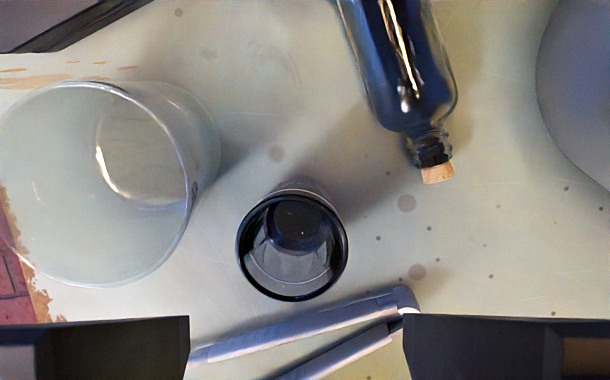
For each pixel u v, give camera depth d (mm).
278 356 333
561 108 253
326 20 291
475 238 313
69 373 97
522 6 286
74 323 108
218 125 305
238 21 292
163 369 139
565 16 259
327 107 300
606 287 317
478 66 293
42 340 88
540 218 309
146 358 129
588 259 313
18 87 303
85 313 332
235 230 317
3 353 85
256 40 294
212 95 301
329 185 310
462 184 307
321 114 301
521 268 316
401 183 308
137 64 299
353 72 296
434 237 314
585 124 225
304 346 331
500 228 311
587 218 308
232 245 319
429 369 142
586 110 220
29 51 266
